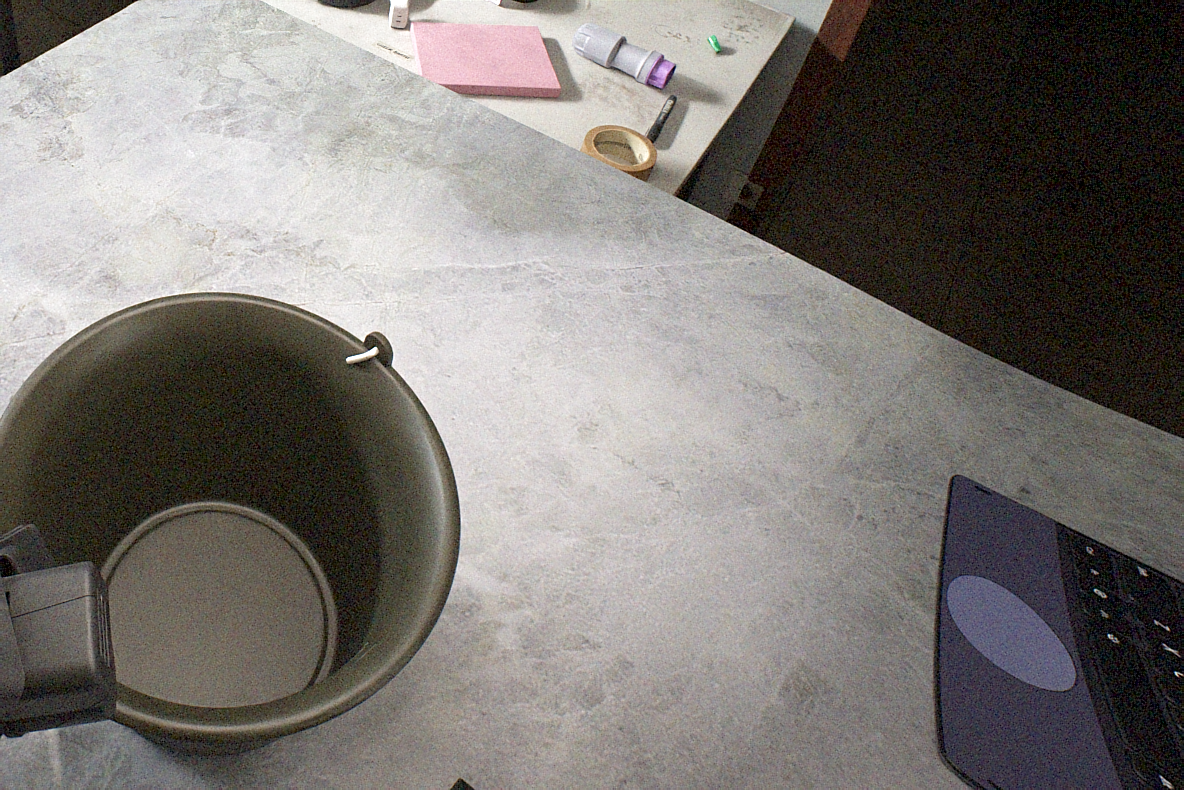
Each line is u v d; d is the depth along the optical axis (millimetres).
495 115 1289
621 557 815
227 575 804
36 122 1279
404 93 1327
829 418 915
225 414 796
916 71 2827
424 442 651
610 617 774
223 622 773
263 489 836
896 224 2319
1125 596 783
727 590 785
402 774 684
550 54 1618
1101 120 2638
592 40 1565
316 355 726
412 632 550
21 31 2989
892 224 2319
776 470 874
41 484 684
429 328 1012
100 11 3079
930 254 2236
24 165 1212
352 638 717
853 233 2299
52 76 1359
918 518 827
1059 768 692
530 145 1241
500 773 681
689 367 971
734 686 722
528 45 1602
